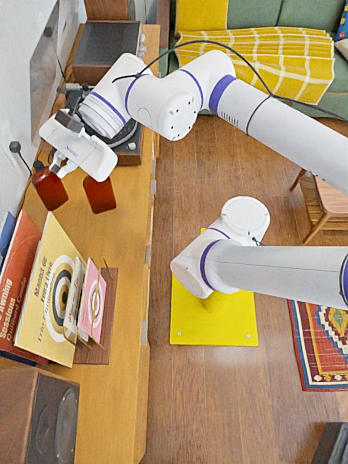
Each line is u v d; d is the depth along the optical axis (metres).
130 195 1.188
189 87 0.635
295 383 1.571
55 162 0.696
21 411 0.529
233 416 1.490
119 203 1.168
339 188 0.580
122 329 0.929
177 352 1.637
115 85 0.658
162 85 0.619
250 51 2.239
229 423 1.474
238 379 1.576
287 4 2.440
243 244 0.982
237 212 1.008
